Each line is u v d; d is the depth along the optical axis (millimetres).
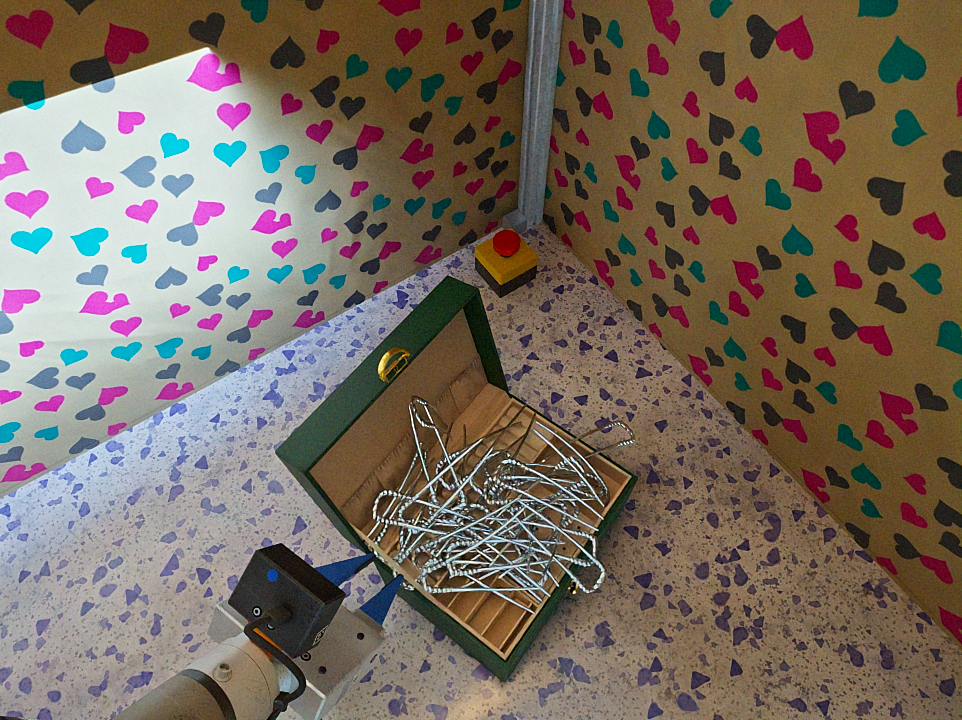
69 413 860
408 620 818
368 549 731
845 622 814
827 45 563
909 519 761
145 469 917
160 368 897
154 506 891
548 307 1044
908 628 810
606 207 950
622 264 989
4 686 785
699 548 859
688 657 796
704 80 690
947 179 536
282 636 482
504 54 853
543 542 720
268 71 684
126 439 939
